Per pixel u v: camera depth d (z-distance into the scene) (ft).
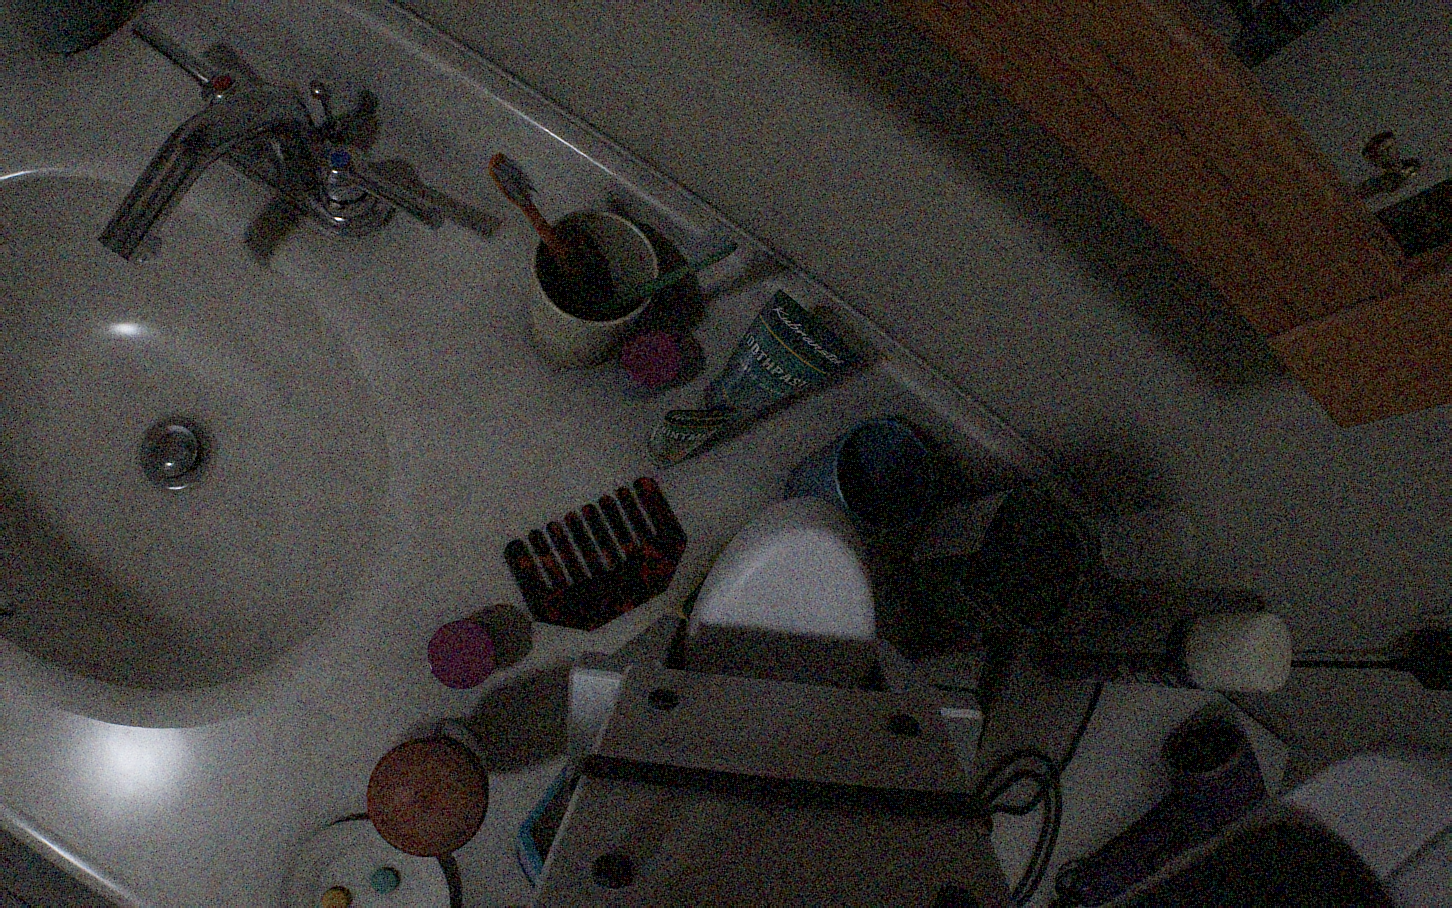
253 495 1.804
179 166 1.120
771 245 1.532
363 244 1.557
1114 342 1.263
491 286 1.639
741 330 1.745
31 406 1.596
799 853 0.358
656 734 0.455
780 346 1.336
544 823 1.477
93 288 1.645
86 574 1.559
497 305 1.636
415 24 1.369
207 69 1.325
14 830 1.112
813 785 0.411
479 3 1.267
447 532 1.520
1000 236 1.195
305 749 1.349
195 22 1.492
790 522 0.659
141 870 1.192
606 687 0.574
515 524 1.569
